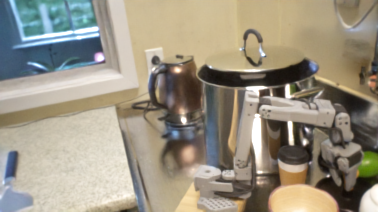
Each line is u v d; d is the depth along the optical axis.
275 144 0.742
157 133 1.068
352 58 0.798
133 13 1.249
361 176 0.730
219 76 0.772
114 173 0.852
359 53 0.773
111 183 0.810
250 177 0.635
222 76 0.764
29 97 1.221
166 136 1.041
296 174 0.669
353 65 0.800
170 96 1.058
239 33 1.395
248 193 0.657
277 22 1.091
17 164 0.924
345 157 0.582
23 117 1.257
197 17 1.332
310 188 0.619
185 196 0.727
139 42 1.295
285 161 0.666
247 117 0.583
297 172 0.667
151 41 1.308
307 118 0.565
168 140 1.014
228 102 0.728
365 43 0.749
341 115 0.554
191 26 1.338
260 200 0.707
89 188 0.800
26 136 1.133
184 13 1.310
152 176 0.837
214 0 1.329
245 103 0.575
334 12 0.824
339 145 0.595
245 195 0.663
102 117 1.222
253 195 0.725
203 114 0.832
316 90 0.653
